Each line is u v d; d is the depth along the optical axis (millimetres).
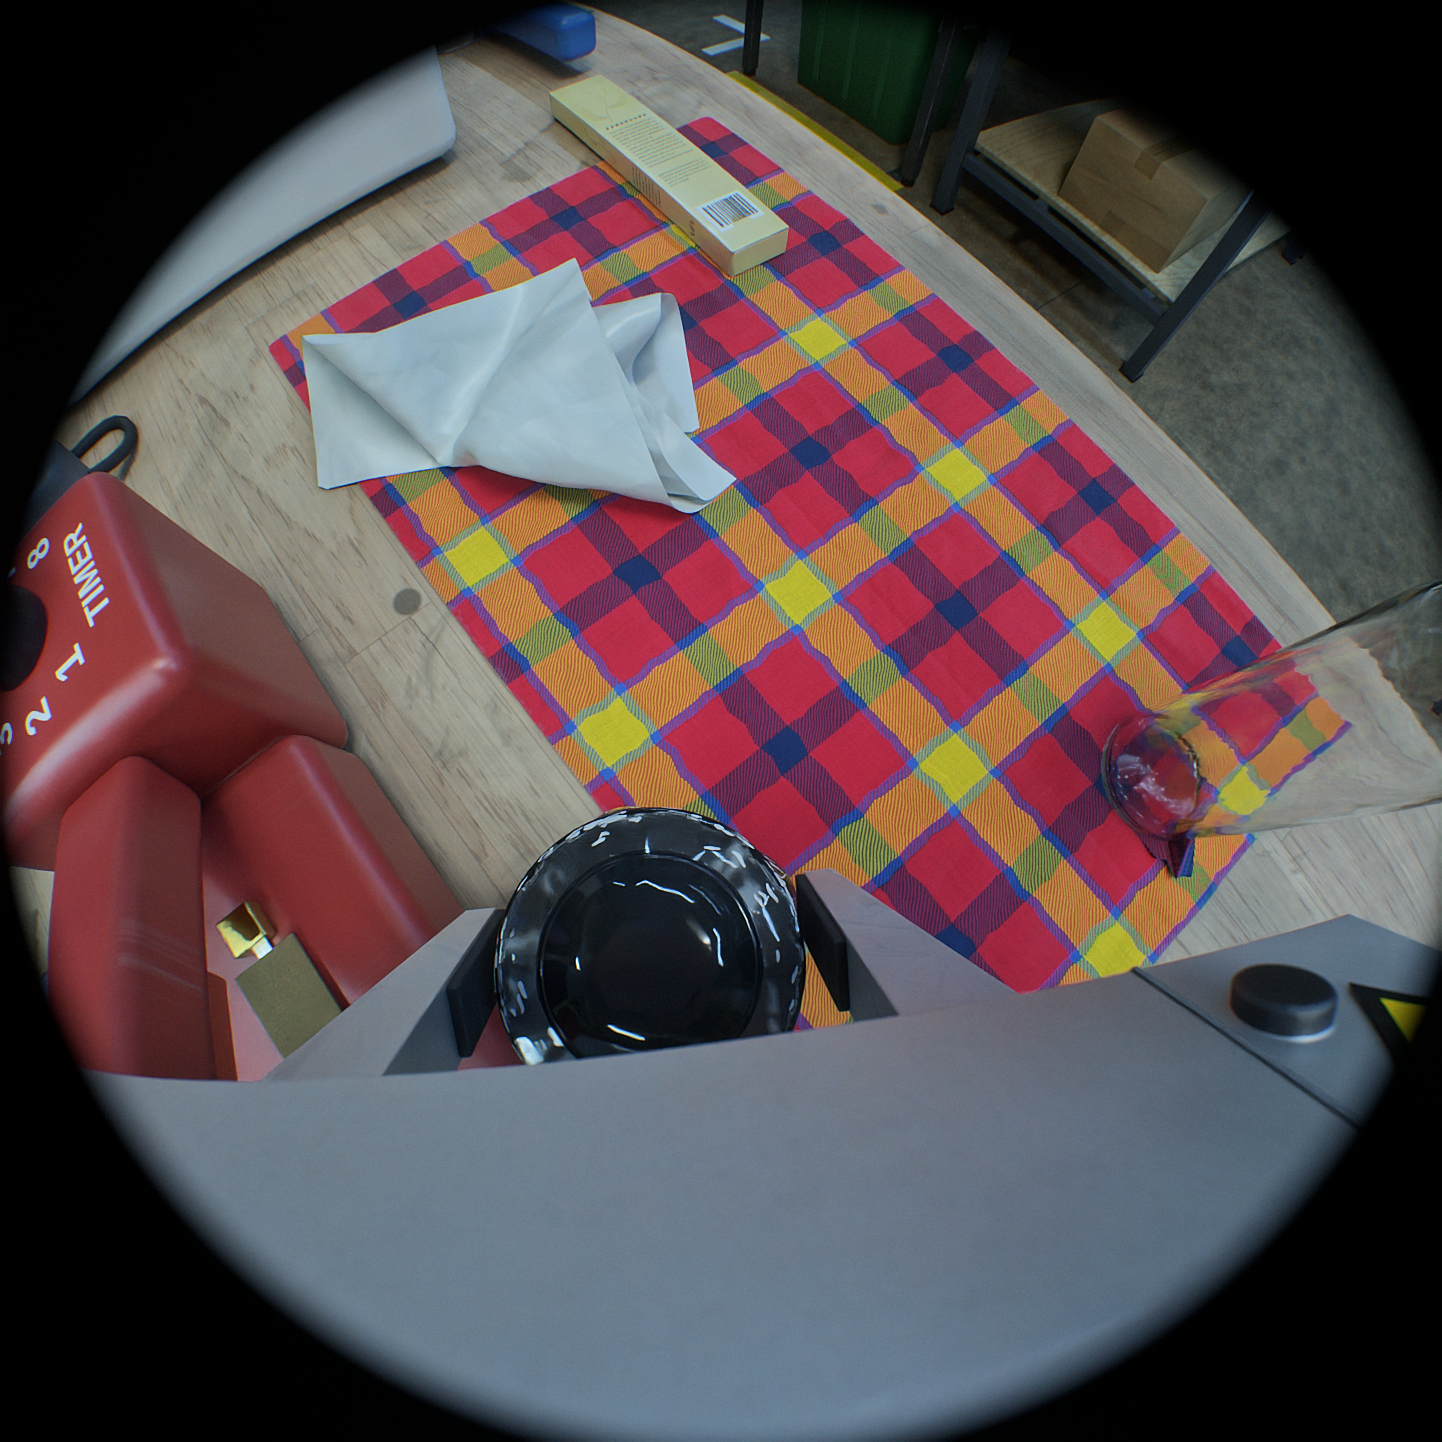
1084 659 258
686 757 240
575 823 233
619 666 246
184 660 144
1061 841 240
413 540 255
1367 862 246
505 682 242
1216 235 1341
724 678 248
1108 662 259
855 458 274
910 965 90
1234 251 1035
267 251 280
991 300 304
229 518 254
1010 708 251
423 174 308
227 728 167
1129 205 1208
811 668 251
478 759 236
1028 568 267
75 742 134
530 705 241
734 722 244
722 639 252
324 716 207
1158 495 282
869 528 267
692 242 300
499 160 312
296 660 214
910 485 273
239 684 164
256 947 166
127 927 108
